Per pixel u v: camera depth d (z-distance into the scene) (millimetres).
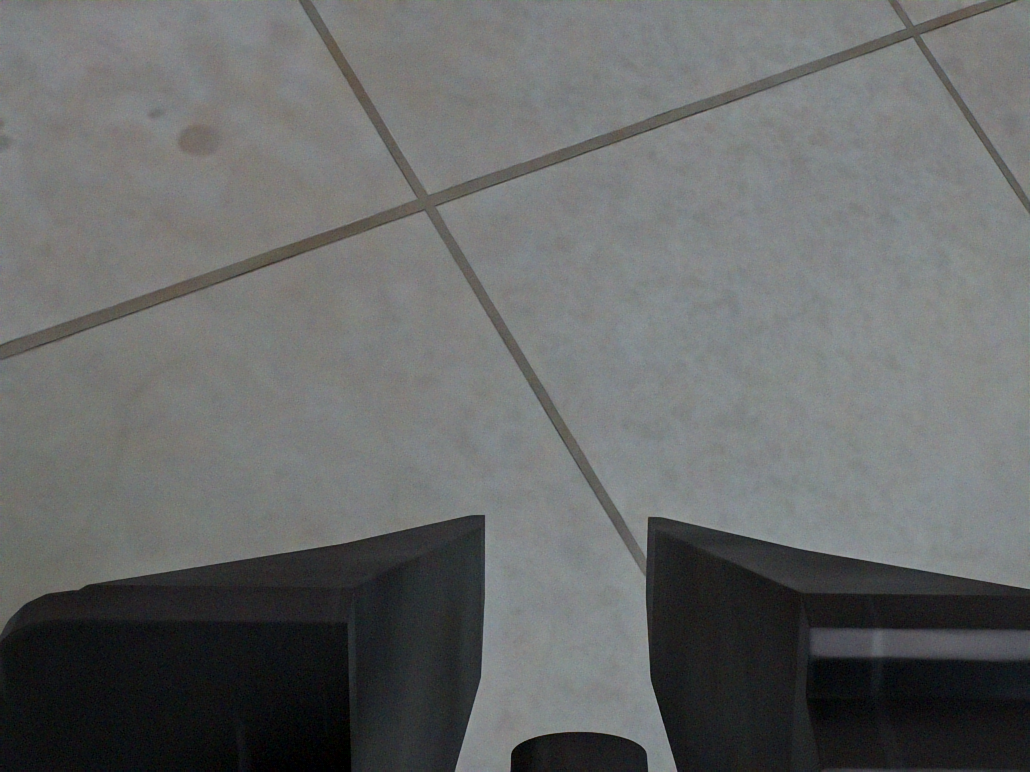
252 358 377
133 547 351
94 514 350
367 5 426
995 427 453
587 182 431
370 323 392
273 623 162
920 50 496
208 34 404
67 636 162
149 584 168
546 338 409
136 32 397
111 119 386
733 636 191
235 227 388
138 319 370
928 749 156
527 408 399
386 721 183
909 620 163
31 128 377
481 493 386
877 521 426
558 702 374
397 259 401
